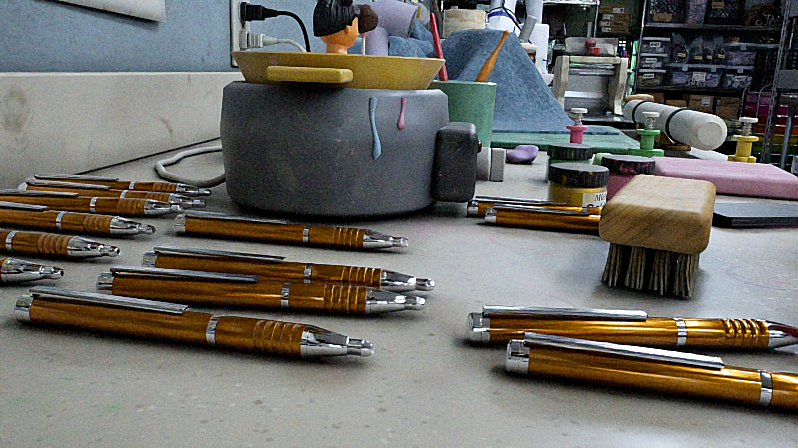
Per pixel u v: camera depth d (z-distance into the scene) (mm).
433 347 241
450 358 232
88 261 325
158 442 174
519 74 1240
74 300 241
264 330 225
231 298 267
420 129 423
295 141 401
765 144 2654
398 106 410
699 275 343
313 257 347
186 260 300
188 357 224
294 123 400
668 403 206
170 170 602
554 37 5505
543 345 218
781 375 203
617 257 315
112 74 600
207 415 188
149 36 704
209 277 268
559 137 963
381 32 1051
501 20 3334
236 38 944
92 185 447
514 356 216
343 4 578
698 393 206
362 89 404
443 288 306
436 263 345
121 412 188
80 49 583
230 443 175
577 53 1531
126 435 177
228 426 183
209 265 298
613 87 1529
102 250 322
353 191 411
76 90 547
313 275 292
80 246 321
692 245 292
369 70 412
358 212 416
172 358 223
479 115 592
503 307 244
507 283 317
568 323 242
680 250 296
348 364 224
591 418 195
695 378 205
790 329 247
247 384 207
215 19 879
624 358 211
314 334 223
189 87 765
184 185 475
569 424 191
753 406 206
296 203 413
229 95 431
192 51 814
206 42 854
